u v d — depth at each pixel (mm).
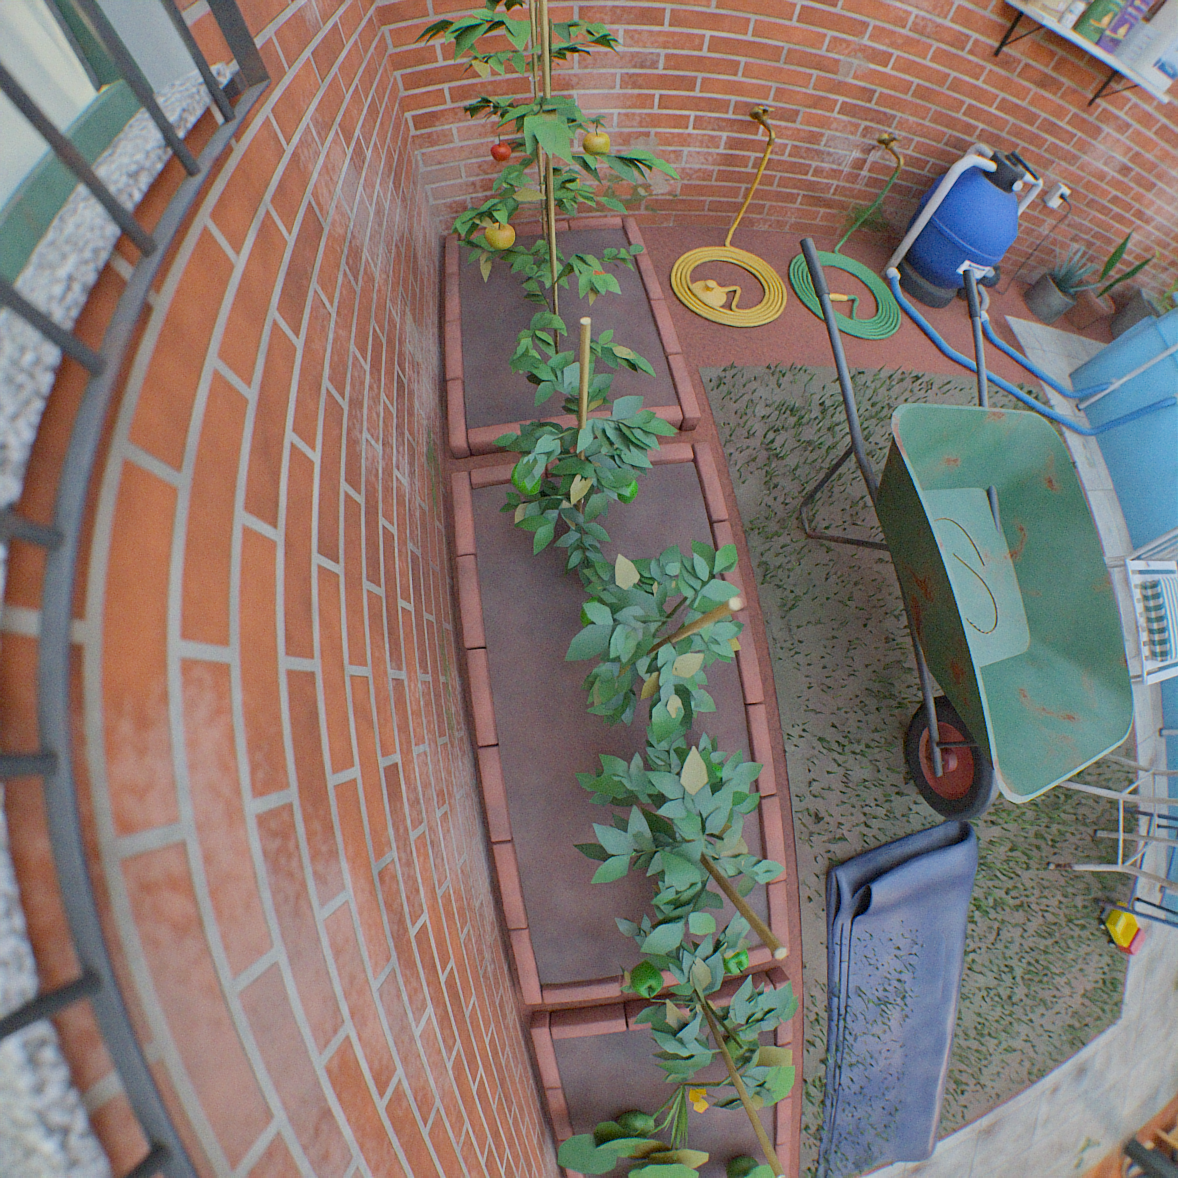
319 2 360
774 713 1220
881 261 1583
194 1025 180
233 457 367
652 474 1277
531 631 1196
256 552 400
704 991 662
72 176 159
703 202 1452
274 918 309
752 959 1007
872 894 974
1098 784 1135
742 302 1493
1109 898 1020
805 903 1107
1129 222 1015
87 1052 104
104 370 177
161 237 202
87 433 169
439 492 1237
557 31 609
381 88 725
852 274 1552
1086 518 735
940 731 1043
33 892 118
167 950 190
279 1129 193
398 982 483
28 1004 78
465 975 730
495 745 1146
